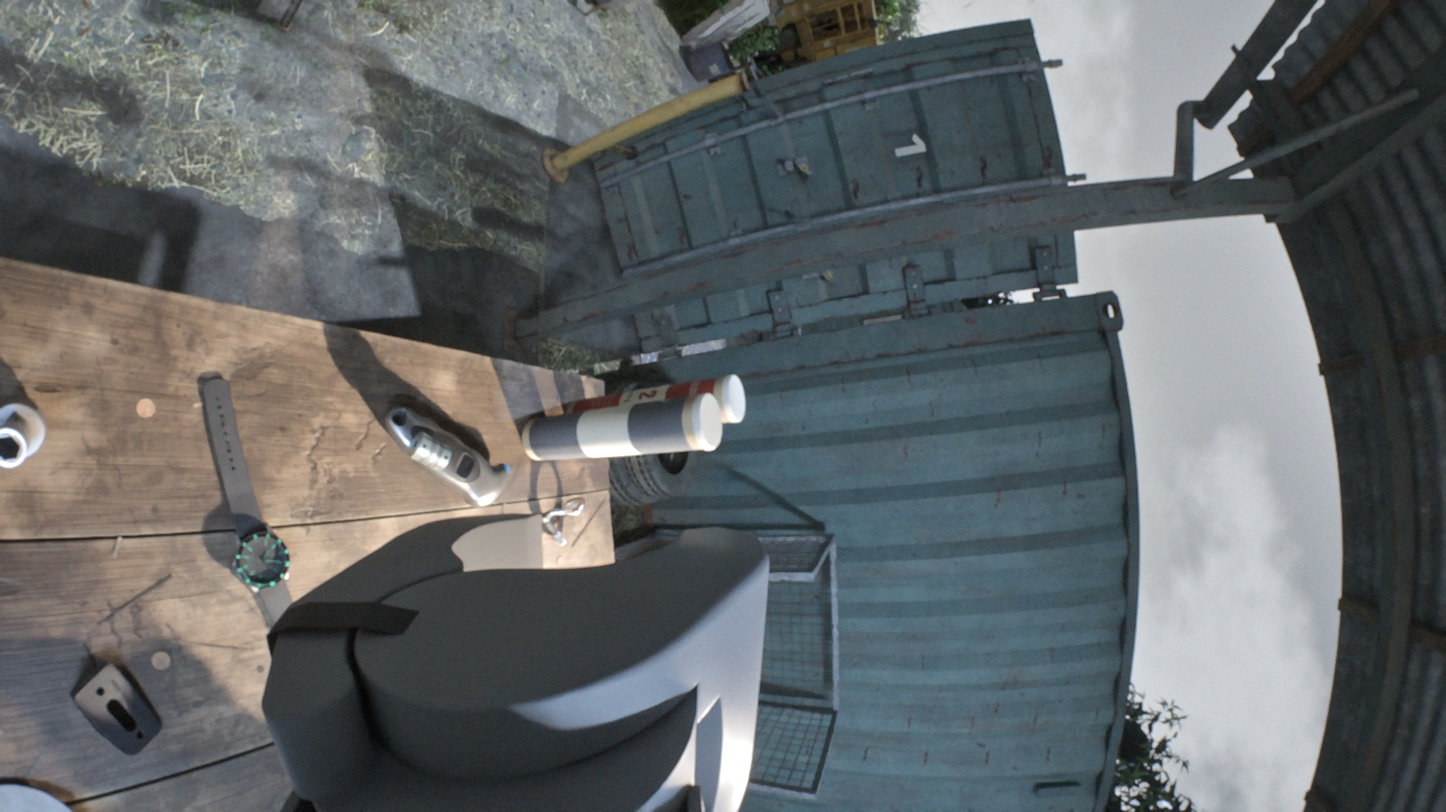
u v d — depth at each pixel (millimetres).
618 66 2439
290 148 748
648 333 2301
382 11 926
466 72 1301
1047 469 1446
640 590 72
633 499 1683
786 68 6911
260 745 169
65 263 303
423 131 1149
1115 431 1299
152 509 147
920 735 1521
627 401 517
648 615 63
